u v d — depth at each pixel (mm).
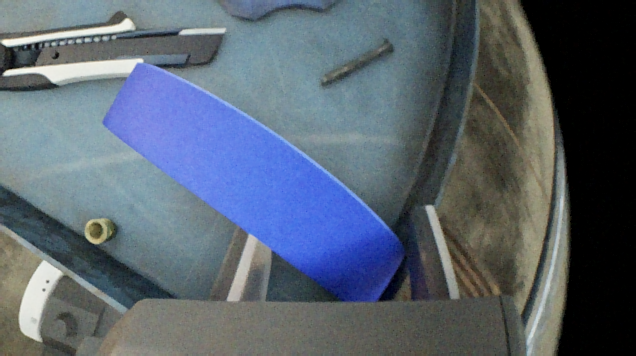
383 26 171
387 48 169
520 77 474
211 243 232
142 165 249
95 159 262
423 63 161
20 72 270
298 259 110
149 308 102
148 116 135
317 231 107
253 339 82
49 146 276
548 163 428
